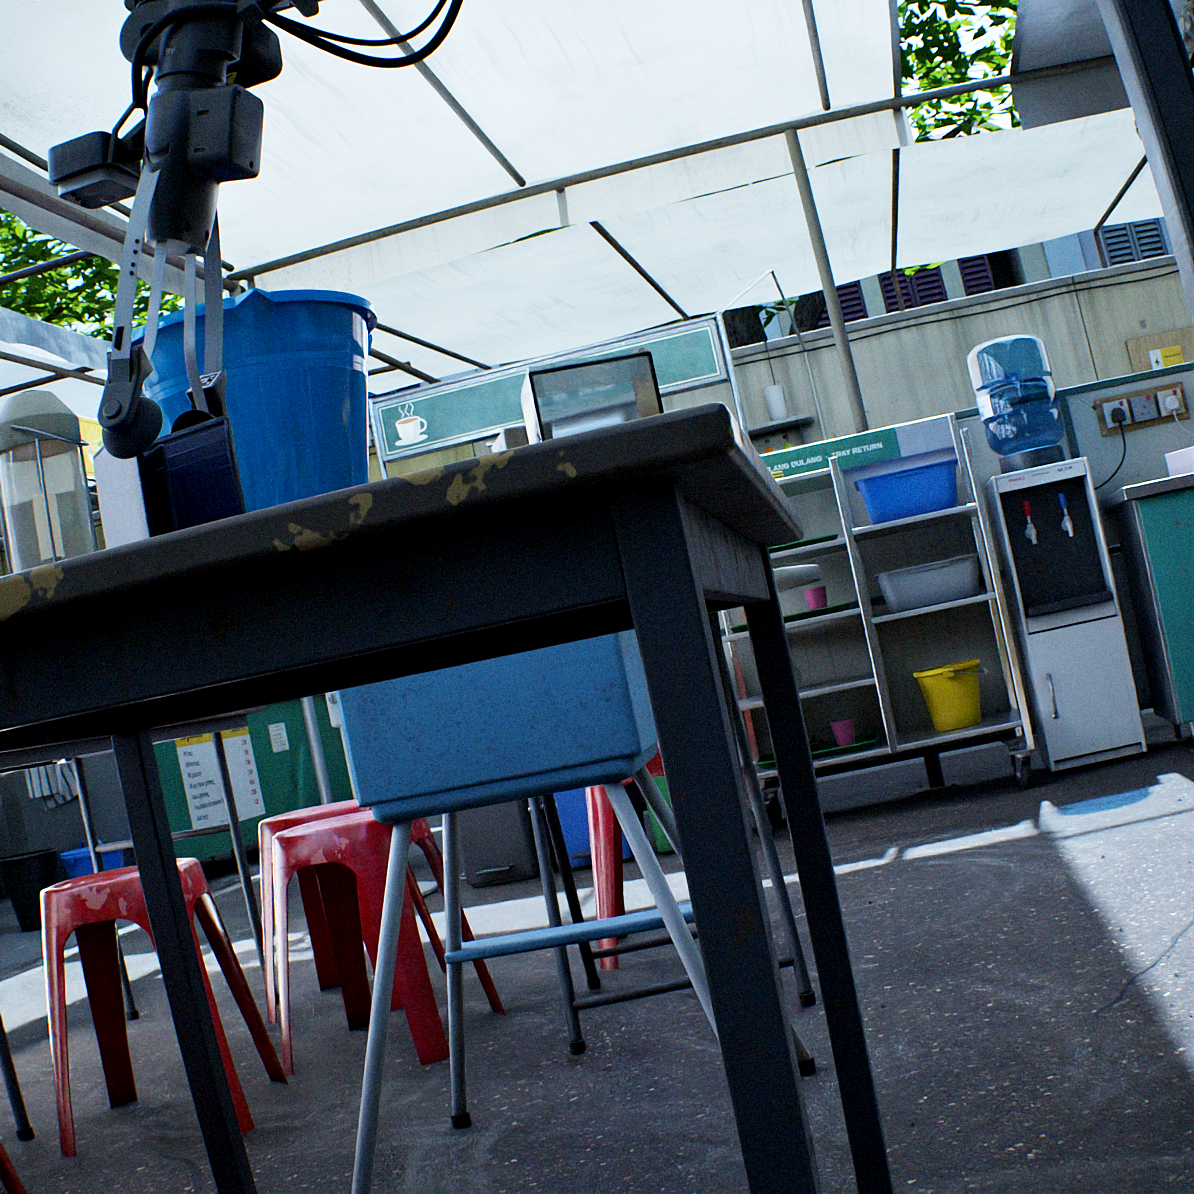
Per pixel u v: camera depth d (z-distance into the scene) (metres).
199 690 1.413
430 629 0.699
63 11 3.389
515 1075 2.337
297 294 1.175
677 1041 2.358
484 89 4.402
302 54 3.891
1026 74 4.877
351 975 2.919
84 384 6.686
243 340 1.165
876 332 8.545
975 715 4.541
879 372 8.539
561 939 1.976
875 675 4.432
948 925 2.780
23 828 8.090
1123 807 3.630
